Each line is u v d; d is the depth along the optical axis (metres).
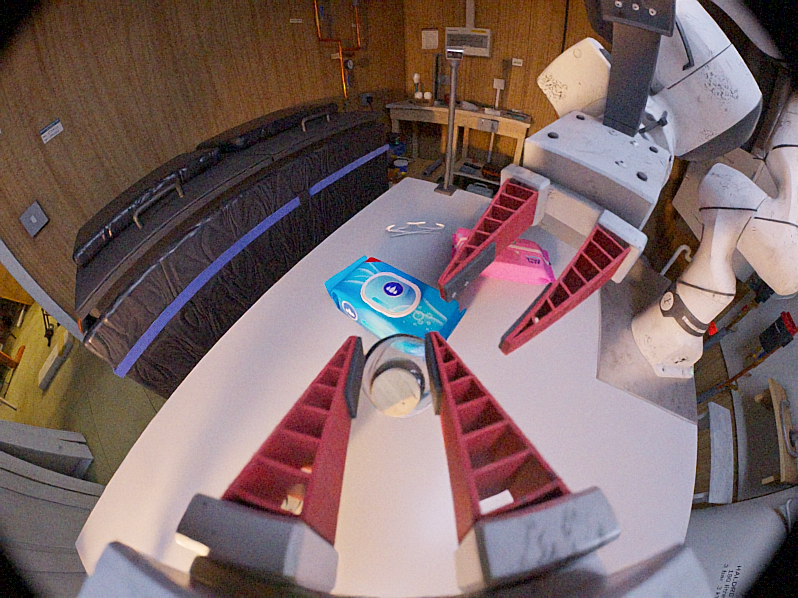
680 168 0.941
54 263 0.336
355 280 0.417
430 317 0.363
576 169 0.088
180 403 0.334
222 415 0.328
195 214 0.405
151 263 0.326
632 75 0.058
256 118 0.817
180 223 0.381
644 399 0.281
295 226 0.640
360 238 0.597
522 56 1.157
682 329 0.249
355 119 0.691
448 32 1.193
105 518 0.148
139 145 0.501
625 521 0.168
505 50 1.182
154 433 0.290
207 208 0.426
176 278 0.379
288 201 0.581
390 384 0.074
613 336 0.370
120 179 0.491
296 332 0.431
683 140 0.082
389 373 0.075
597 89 0.096
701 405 0.603
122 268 0.281
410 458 0.293
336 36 0.957
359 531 0.229
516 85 1.368
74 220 0.375
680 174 0.969
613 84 0.071
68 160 0.275
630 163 0.074
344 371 0.075
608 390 0.315
